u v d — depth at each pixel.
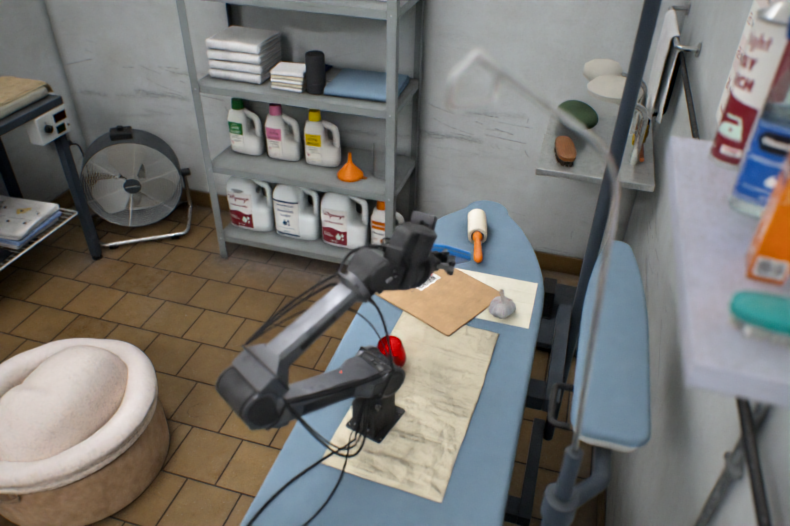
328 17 2.807
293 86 2.648
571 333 1.725
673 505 1.242
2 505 1.936
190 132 3.374
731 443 0.982
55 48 3.297
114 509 2.061
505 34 2.634
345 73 2.759
